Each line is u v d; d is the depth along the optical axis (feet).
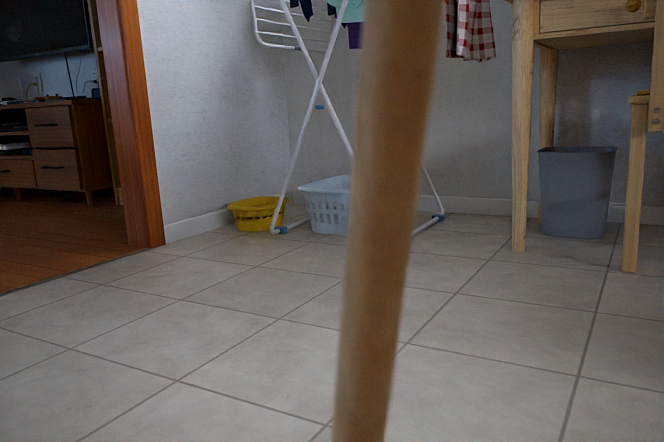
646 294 4.051
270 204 7.339
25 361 3.453
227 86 7.166
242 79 7.415
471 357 3.205
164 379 3.128
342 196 6.163
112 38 5.783
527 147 5.078
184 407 2.820
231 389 2.977
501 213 6.970
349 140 7.919
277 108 8.144
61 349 3.606
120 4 5.645
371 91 0.768
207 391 2.969
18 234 7.340
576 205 5.599
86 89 10.661
